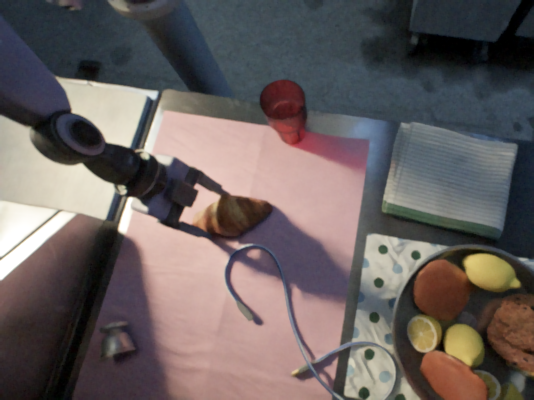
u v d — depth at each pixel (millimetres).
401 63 1648
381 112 1582
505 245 495
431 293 446
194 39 629
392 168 511
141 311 471
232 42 1676
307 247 493
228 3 1735
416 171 507
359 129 541
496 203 485
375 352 458
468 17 1373
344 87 1614
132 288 479
